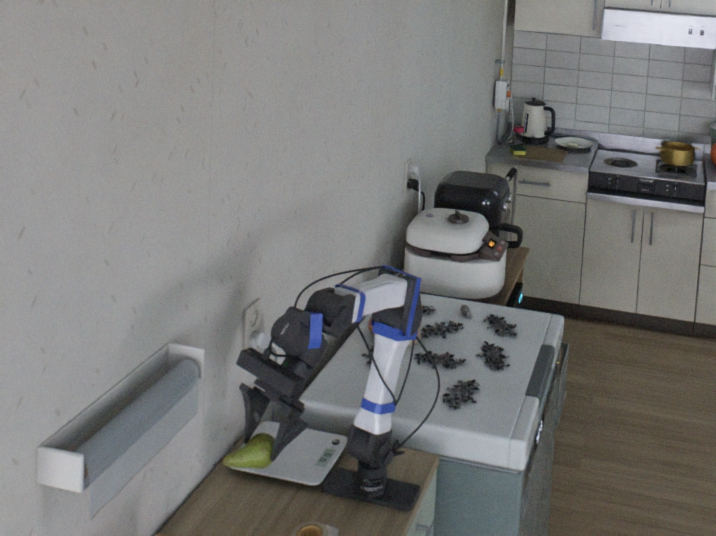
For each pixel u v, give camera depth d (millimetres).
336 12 2275
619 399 3666
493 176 3187
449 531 1962
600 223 4284
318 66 2186
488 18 4165
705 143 4685
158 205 1533
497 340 2365
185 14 1570
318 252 2284
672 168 4614
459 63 3659
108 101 1373
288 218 2080
